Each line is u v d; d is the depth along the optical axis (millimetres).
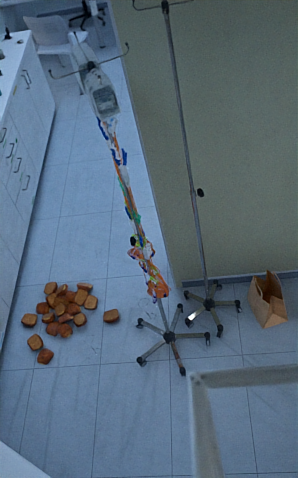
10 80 3905
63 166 4512
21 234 3778
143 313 3332
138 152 4442
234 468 2606
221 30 2000
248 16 1954
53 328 3332
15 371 3227
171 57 1852
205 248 3083
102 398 2995
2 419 3027
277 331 3066
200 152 2491
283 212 2818
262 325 3082
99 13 6420
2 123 3583
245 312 3193
